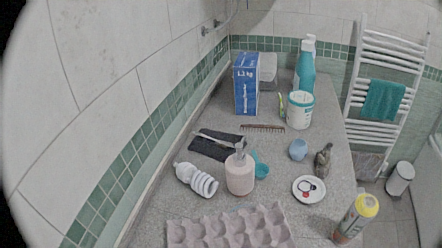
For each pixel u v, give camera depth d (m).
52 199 0.259
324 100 0.966
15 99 0.184
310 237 0.469
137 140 0.532
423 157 1.248
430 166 1.121
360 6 0.905
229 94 1.039
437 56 0.864
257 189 0.607
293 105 0.757
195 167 0.629
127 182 0.495
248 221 0.501
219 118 0.889
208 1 0.862
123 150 0.476
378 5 0.860
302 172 0.644
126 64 0.450
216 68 1.102
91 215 0.359
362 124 1.350
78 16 0.277
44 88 0.241
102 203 0.398
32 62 0.206
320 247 0.442
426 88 1.022
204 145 0.747
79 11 0.276
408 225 1.147
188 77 0.796
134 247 0.455
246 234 0.453
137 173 0.539
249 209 0.527
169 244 0.426
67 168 0.303
